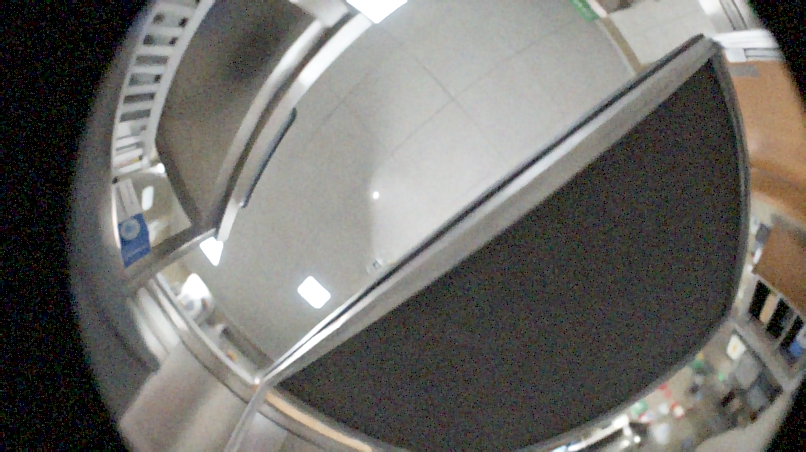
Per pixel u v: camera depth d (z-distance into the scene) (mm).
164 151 233
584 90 1298
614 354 498
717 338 1033
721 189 288
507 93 1360
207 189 300
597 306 417
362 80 1323
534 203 295
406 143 1522
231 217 356
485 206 323
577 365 506
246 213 1737
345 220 1762
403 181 1634
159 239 1559
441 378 514
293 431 788
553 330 442
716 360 907
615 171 304
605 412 710
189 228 266
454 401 569
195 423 333
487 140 1504
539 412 626
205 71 193
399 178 1625
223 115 244
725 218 317
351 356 491
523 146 1511
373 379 531
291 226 1789
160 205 1298
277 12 176
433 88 1361
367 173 1609
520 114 1417
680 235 345
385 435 746
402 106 1413
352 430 734
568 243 358
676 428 1608
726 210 308
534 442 806
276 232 1816
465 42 1210
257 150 292
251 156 288
